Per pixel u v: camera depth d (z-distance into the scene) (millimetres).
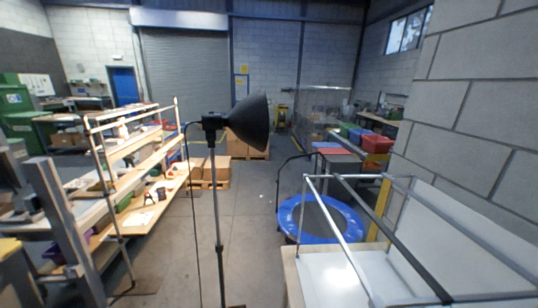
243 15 6616
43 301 1537
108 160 1631
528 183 635
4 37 5207
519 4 658
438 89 944
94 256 1694
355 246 1212
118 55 6805
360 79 7370
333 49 7317
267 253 2043
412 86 1099
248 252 2046
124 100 7503
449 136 890
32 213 1423
